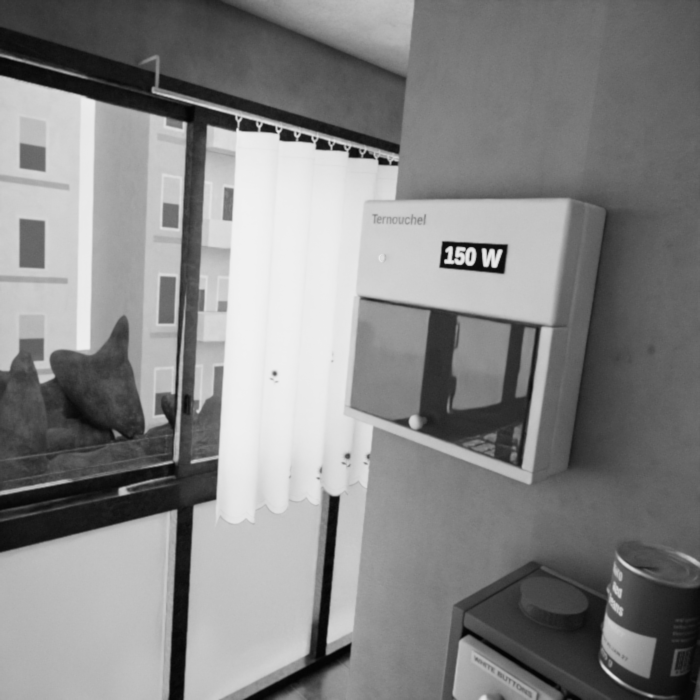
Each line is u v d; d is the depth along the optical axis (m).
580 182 0.660
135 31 1.579
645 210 0.611
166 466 1.916
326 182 1.974
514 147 0.718
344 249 2.111
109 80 1.571
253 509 1.932
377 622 0.926
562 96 0.671
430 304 0.714
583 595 0.619
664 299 0.601
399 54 2.038
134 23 1.574
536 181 0.699
